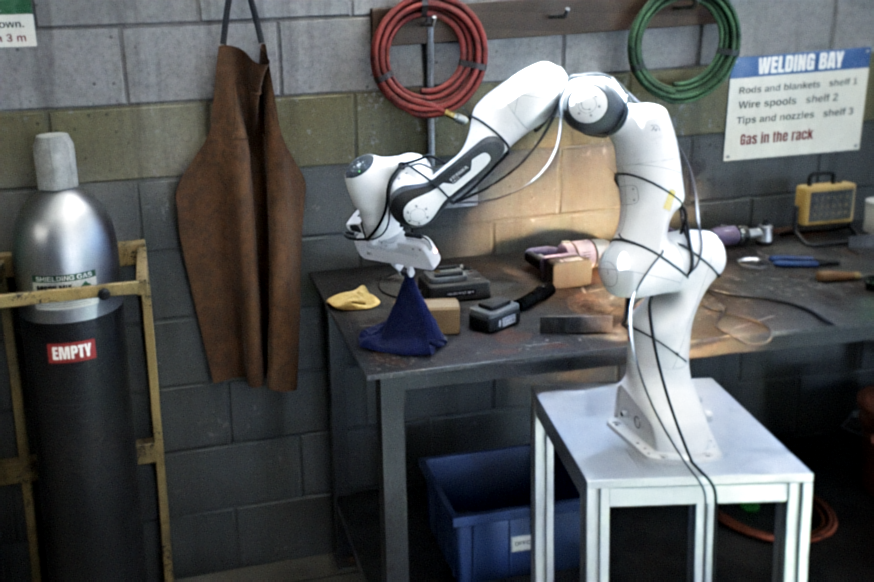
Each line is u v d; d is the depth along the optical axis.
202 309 2.576
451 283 2.371
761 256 2.646
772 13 2.740
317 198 2.604
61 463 2.343
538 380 2.885
